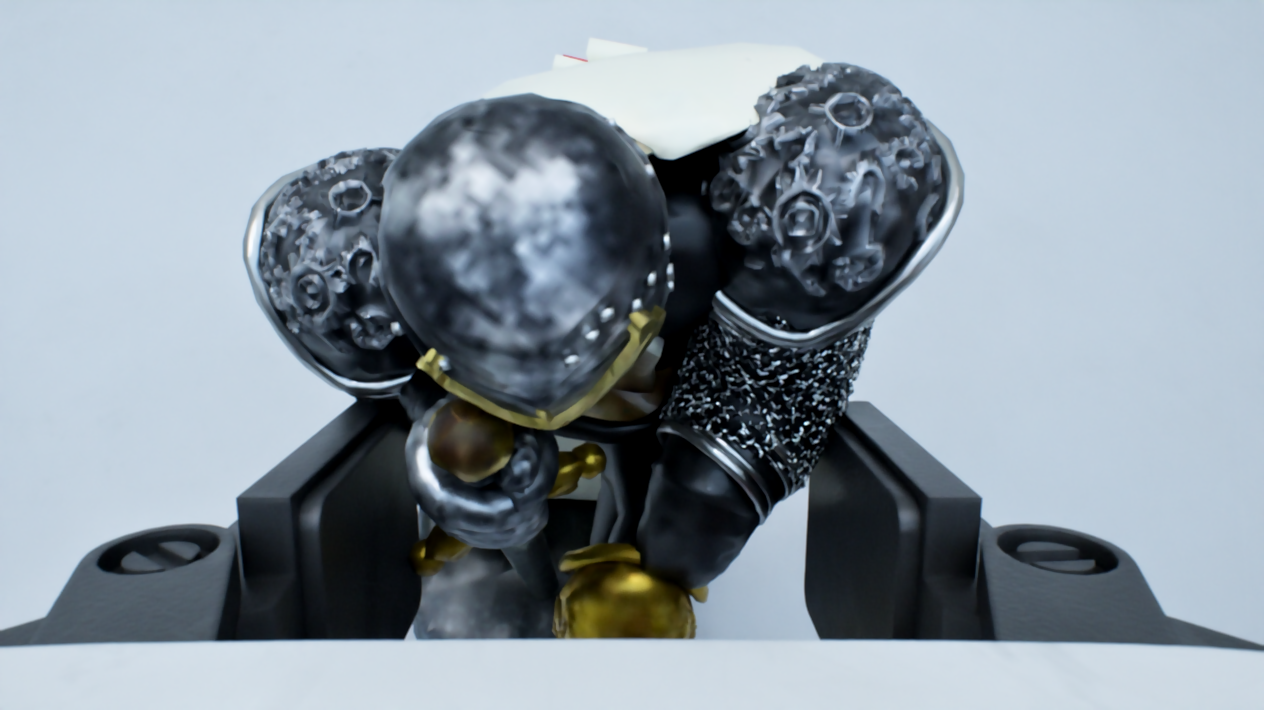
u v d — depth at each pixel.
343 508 0.087
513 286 0.057
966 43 0.276
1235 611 0.204
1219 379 0.230
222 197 0.240
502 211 0.058
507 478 0.074
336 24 0.268
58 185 0.240
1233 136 0.264
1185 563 0.209
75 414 0.213
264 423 0.214
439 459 0.070
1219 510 0.214
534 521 0.081
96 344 0.220
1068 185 0.254
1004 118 0.263
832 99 0.078
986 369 0.228
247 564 0.079
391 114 0.254
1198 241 0.248
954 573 0.079
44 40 0.261
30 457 0.208
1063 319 0.235
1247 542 0.211
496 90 0.098
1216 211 0.252
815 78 0.081
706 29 0.273
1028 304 0.237
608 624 0.112
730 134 0.080
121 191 0.240
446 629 0.177
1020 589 0.065
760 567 0.204
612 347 0.063
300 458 0.089
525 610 0.179
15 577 0.196
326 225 0.089
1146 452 0.220
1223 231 0.249
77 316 0.223
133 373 0.218
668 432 0.107
